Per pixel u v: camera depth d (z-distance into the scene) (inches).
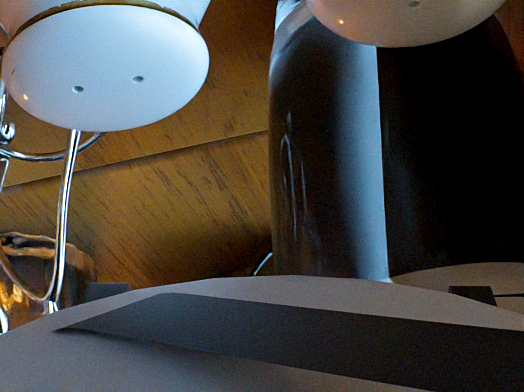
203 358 2.83
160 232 18.91
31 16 8.94
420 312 3.12
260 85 15.24
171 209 18.20
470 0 8.64
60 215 12.97
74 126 9.73
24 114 15.21
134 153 16.48
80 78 9.02
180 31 8.99
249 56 14.59
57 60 8.87
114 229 18.62
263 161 17.12
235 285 3.28
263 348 2.52
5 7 9.35
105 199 17.65
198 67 9.33
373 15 8.69
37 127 15.54
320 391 2.67
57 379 2.87
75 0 8.79
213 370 2.77
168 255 19.76
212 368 2.78
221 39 14.19
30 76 9.05
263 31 14.13
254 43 14.34
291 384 2.70
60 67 8.92
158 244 19.32
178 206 18.14
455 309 3.21
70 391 2.79
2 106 12.65
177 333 2.79
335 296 3.18
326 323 2.61
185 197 17.89
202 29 13.95
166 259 19.90
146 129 15.92
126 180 17.18
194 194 17.83
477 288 4.57
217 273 20.69
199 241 19.39
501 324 3.18
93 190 17.35
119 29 8.75
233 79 15.03
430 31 8.96
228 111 15.74
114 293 4.54
